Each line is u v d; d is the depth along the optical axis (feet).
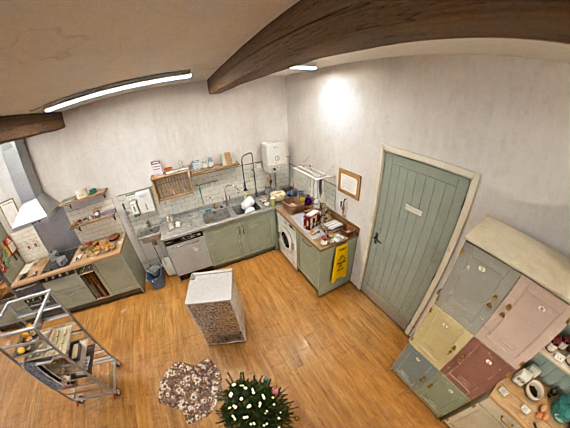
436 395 4.451
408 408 5.031
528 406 2.251
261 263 12.007
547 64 1.937
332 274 9.244
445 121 4.483
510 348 2.614
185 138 9.677
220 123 10.177
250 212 11.114
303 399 5.811
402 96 5.341
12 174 5.275
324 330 8.172
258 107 10.702
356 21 1.605
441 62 3.948
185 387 6.025
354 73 6.572
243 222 11.080
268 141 11.646
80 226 8.066
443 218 5.331
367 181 7.757
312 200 11.690
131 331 7.862
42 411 3.651
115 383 5.342
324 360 7.027
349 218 9.346
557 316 1.829
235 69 5.002
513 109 2.921
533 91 2.407
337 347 7.450
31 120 4.194
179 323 8.496
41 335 3.150
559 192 2.475
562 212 2.473
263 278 10.982
